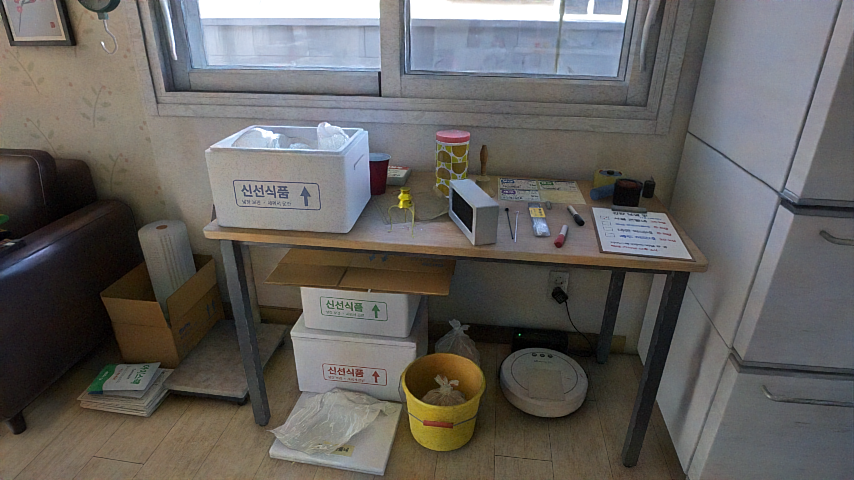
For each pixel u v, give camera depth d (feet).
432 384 5.661
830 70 2.961
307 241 4.203
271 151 4.041
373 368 5.614
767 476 4.267
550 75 5.682
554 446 5.217
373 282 4.899
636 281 6.176
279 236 4.220
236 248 4.510
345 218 4.198
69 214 5.965
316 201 4.150
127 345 6.096
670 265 3.857
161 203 6.618
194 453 5.073
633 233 4.299
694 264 3.827
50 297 5.313
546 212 4.746
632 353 6.637
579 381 5.722
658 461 5.037
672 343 5.253
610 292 5.975
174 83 6.095
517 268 6.321
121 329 5.993
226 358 6.074
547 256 3.965
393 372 5.604
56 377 5.472
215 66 6.313
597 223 4.490
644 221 4.544
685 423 4.764
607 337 6.238
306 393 5.768
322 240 4.179
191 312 6.284
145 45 5.704
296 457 4.969
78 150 6.442
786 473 4.226
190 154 6.248
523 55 5.678
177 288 6.339
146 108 6.059
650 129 5.343
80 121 6.256
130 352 6.141
